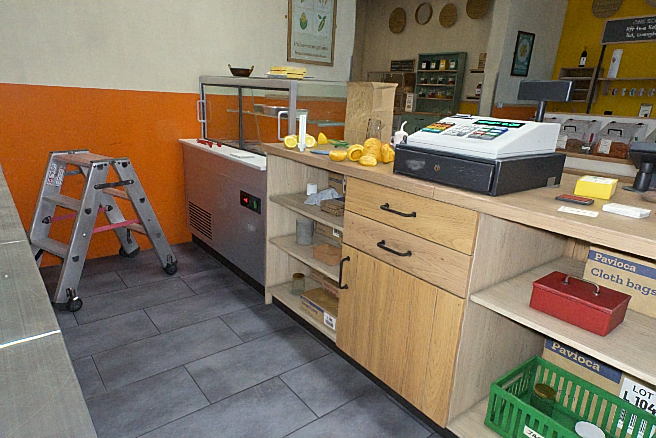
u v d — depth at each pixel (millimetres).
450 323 1391
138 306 2356
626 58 5437
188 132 3123
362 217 1653
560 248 1695
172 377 1808
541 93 1435
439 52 7510
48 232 2495
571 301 1194
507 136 1323
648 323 1239
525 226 1460
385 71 7939
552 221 1077
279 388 1772
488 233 1320
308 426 1584
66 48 2560
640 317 1271
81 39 2593
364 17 8743
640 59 5331
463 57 7073
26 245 768
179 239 3298
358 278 1726
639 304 1294
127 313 2281
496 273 1422
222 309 2366
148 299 2435
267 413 1635
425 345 1491
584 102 5856
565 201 1238
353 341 1813
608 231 985
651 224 1046
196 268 2871
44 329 520
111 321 2200
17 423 382
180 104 3037
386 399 1743
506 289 1400
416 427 1609
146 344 2023
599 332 1153
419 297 1480
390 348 1636
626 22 3248
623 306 1191
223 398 1701
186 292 2537
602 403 1509
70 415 392
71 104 2645
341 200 2056
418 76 7761
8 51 2409
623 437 1430
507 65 5389
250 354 1984
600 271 1363
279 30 3357
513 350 1675
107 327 2146
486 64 5415
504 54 5287
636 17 3200
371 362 1738
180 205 3231
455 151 1360
